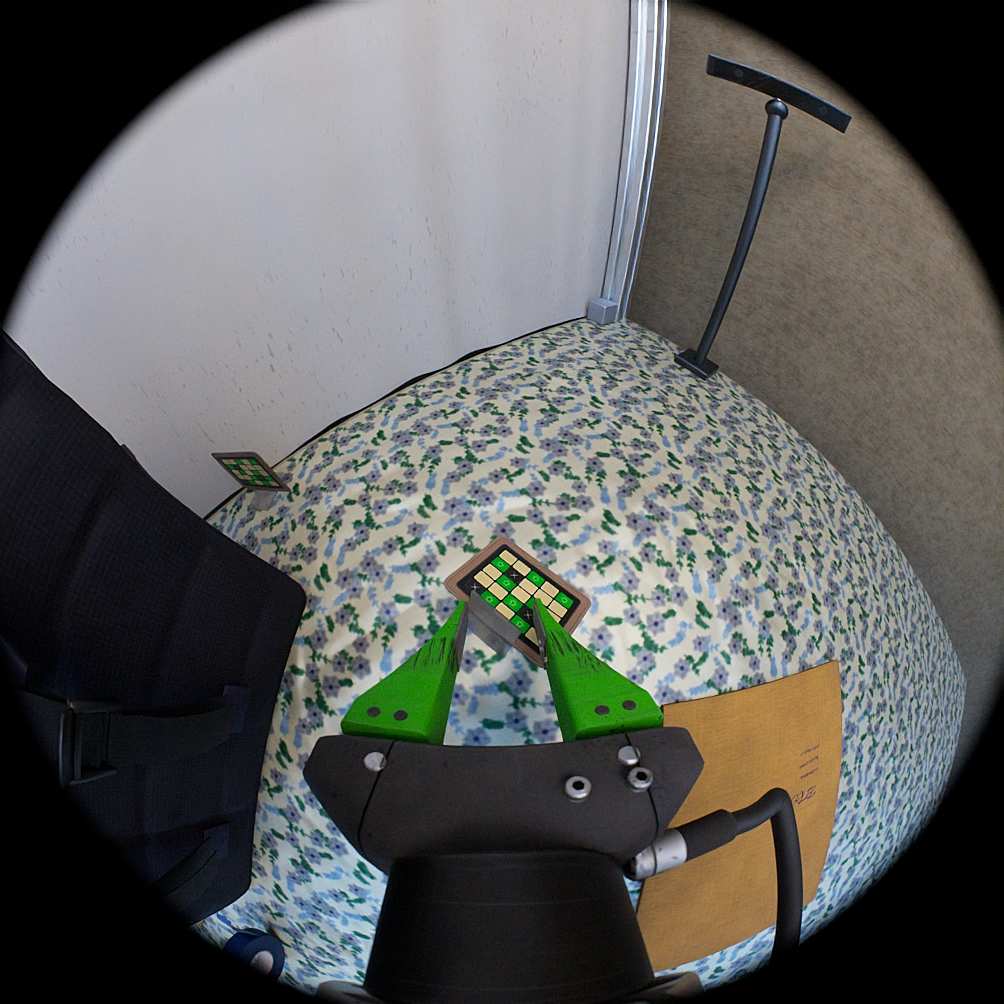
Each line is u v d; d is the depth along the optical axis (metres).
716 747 0.128
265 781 0.112
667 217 0.303
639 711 0.070
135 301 0.074
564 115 0.150
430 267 0.247
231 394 0.195
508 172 0.196
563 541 0.226
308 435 0.295
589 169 0.227
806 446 0.289
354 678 0.169
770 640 0.168
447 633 0.131
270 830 0.086
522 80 0.099
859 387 0.213
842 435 0.272
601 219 0.305
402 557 0.221
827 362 0.244
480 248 0.264
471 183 0.194
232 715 0.092
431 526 0.236
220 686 0.101
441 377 0.348
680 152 0.196
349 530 0.234
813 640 0.158
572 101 0.133
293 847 0.082
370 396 0.319
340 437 0.297
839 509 0.230
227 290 0.136
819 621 0.166
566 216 0.279
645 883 0.073
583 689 0.085
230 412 0.205
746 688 0.150
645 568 0.212
